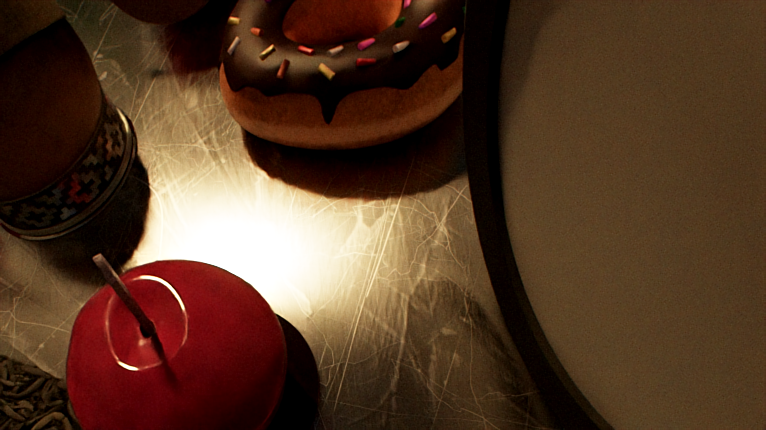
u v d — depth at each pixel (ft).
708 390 0.250
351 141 0.536
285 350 0.409
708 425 0.258
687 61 0.193
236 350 0.361
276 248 0.576
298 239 0.571
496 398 0.475
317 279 0.553
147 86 0.696
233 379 0.359
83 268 0.642
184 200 0.627
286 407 0.513
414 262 0.529
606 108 0.250
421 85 0.478
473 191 0.432
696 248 0.226
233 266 0.585
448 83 0.486
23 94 0.487
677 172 0.221
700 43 0.183
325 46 0.484
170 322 0.361
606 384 0.347
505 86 0.335
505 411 0.471
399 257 0.535
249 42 0.511
